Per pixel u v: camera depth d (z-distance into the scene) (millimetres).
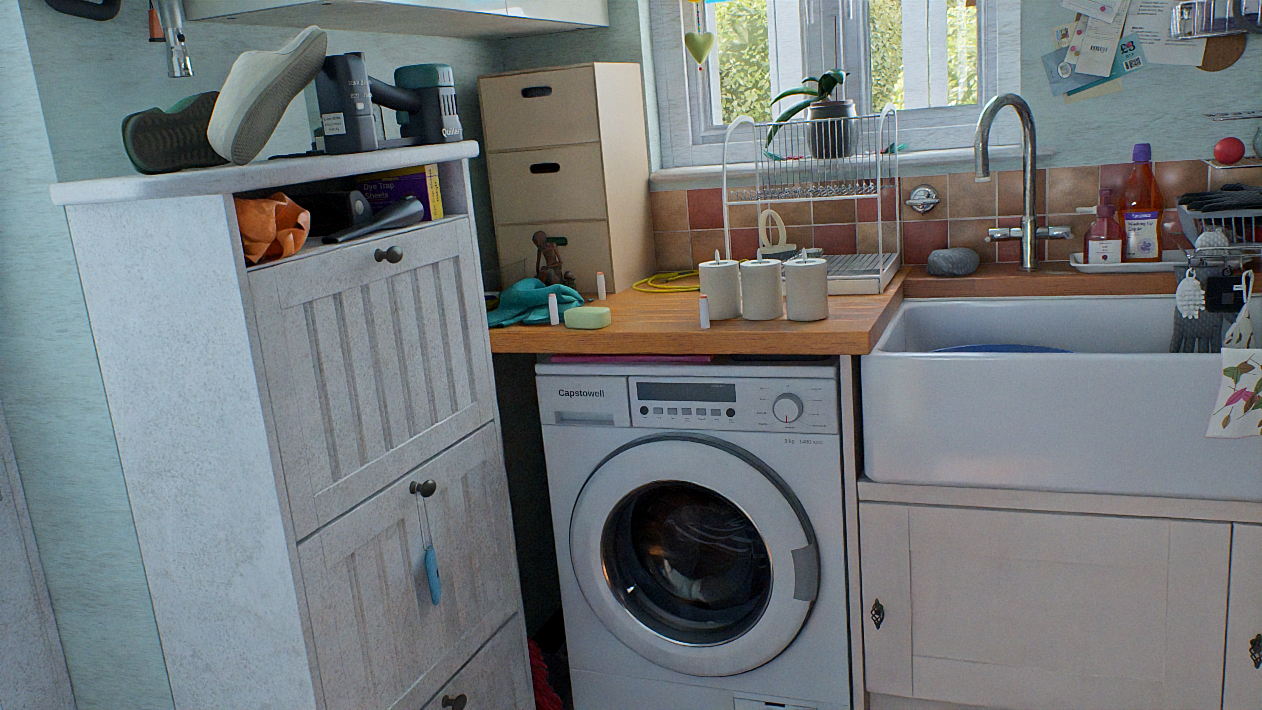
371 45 2015
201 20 1589
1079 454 1624
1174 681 1678
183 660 1456
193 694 1467
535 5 2031
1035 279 2014
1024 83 2099
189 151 1343
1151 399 1565
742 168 2327
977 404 1663
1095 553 1672
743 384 1865
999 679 1788
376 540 1511
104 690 1617
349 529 1446
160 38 1502
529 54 2478
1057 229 2044
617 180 2253
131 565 1517
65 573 1578
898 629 1833
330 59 1479
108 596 1555
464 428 1734
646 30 2398
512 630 1898
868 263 2257
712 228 2416
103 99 1439
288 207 1371
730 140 2448
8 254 1443
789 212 2337
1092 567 1687
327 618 1402
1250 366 1491
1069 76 2053
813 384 1816
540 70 2179
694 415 1917
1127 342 1954
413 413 1599
